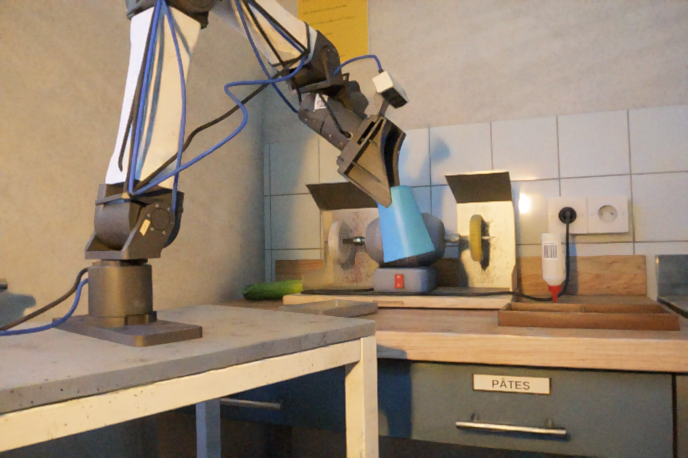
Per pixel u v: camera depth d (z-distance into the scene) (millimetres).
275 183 1529
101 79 986
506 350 718
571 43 1255
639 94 1200
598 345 677
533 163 1278
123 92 1038
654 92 1189
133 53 585
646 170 1189
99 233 560
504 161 1303
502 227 1232
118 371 380
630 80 1208
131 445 1025
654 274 1178
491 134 1317
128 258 513
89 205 952
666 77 1181
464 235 1144
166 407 408
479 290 1162
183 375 420
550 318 770
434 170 1365
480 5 1335
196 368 428
